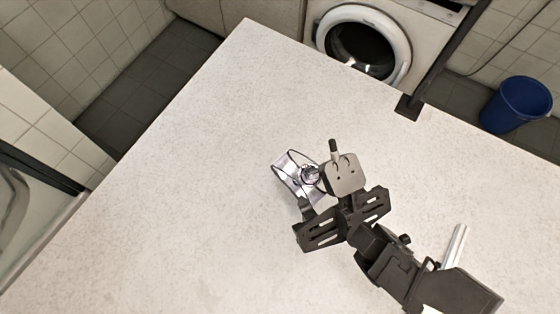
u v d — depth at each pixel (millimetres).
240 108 812
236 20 1724
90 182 1033
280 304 633
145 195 717
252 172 743
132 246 673
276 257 669
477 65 1843
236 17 1703
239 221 698
